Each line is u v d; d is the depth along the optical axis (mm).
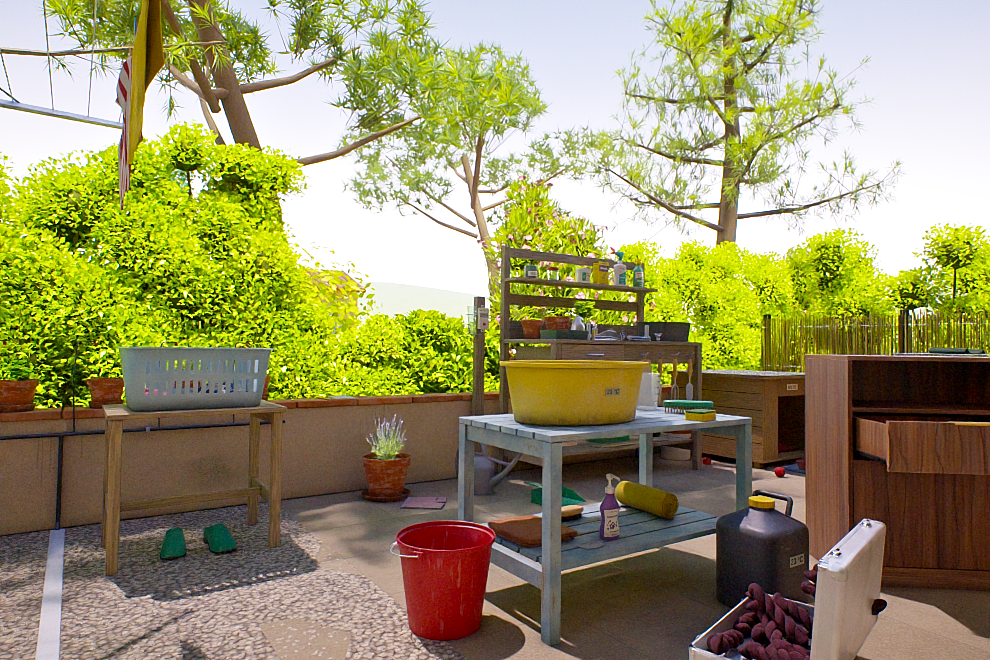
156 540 2519
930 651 1687
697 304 6436
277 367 3707
